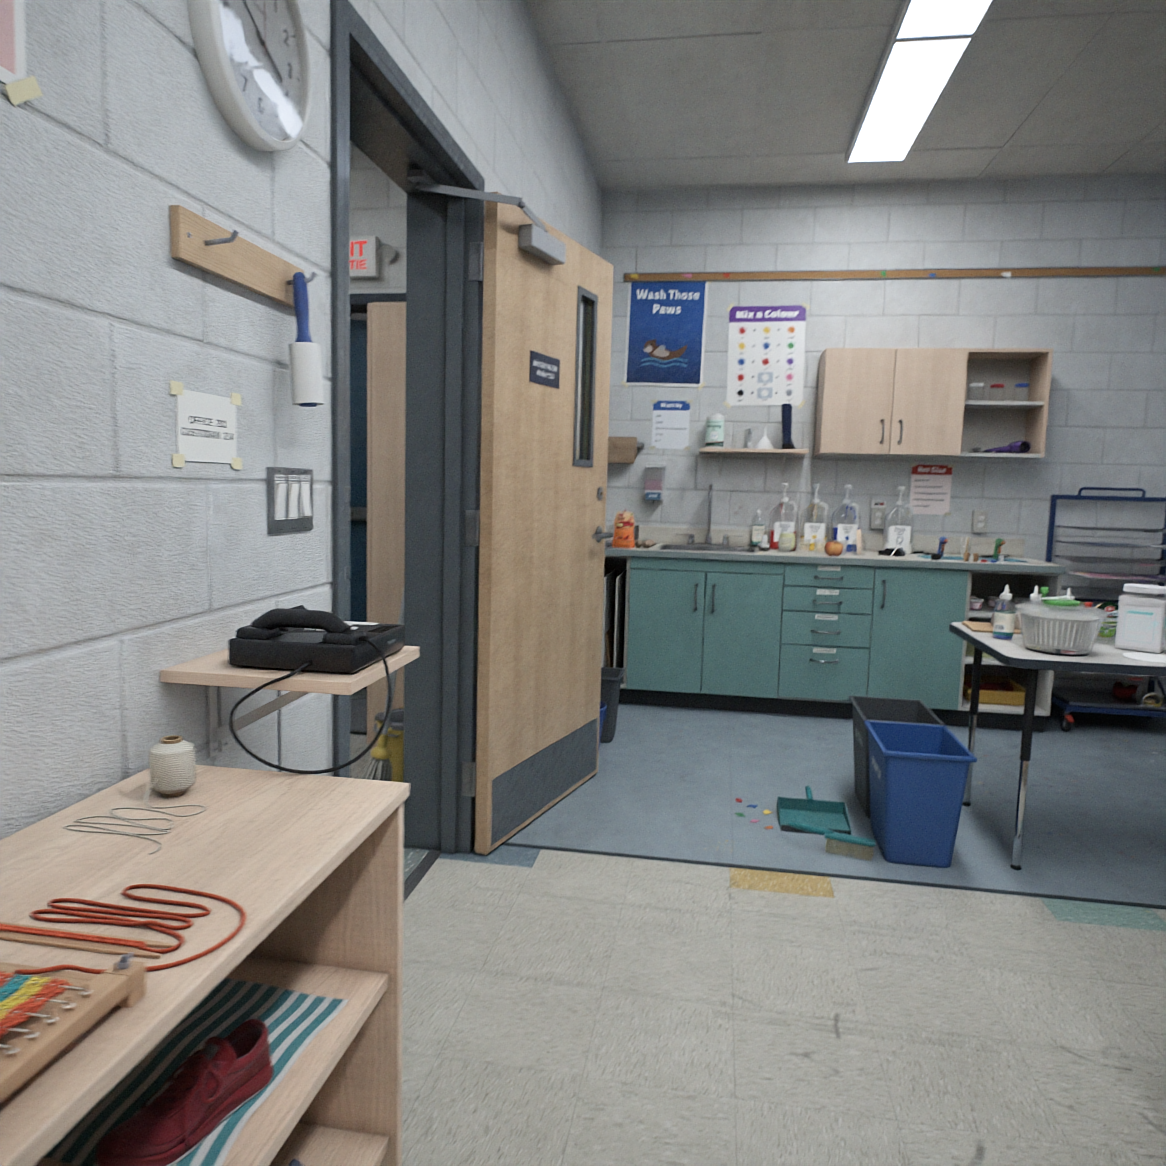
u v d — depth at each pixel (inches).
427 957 85.40
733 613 178.35
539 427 113.48
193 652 50.19
